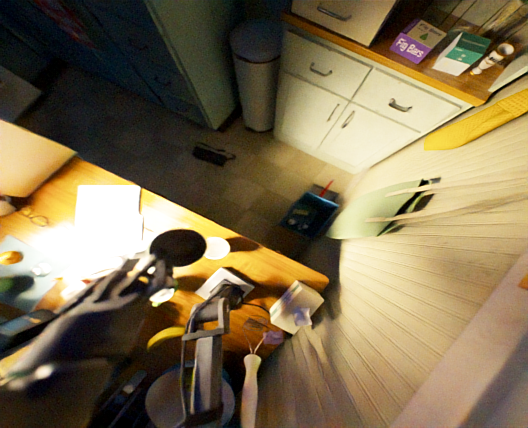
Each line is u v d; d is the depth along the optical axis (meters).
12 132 0.401
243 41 0.721
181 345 0.500
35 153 0.460
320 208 1.192
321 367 0.352
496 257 0.241
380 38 0.521
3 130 0.389
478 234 0.282
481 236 0.276
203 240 0.291
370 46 0.511
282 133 1.153
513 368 0.162
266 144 1.304
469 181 0.313
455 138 0.504
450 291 0.258
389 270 0.384
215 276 0.492
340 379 0.302
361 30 0.490
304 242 1.138
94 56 0.966
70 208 0.522
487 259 0.248
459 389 0.180
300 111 0.894
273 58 0.750
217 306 0.349
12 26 1.040
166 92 0.983
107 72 1.080
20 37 1.084
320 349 0.388
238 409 0.480
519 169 0.302
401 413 0.206
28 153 0.450
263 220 1.272
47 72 1.291
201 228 0.519
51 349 0.112
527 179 0.249
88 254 0.515
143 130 1.310
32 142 0.439
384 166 0.921
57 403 0.097
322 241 0.893
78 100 1.322
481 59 0.517
